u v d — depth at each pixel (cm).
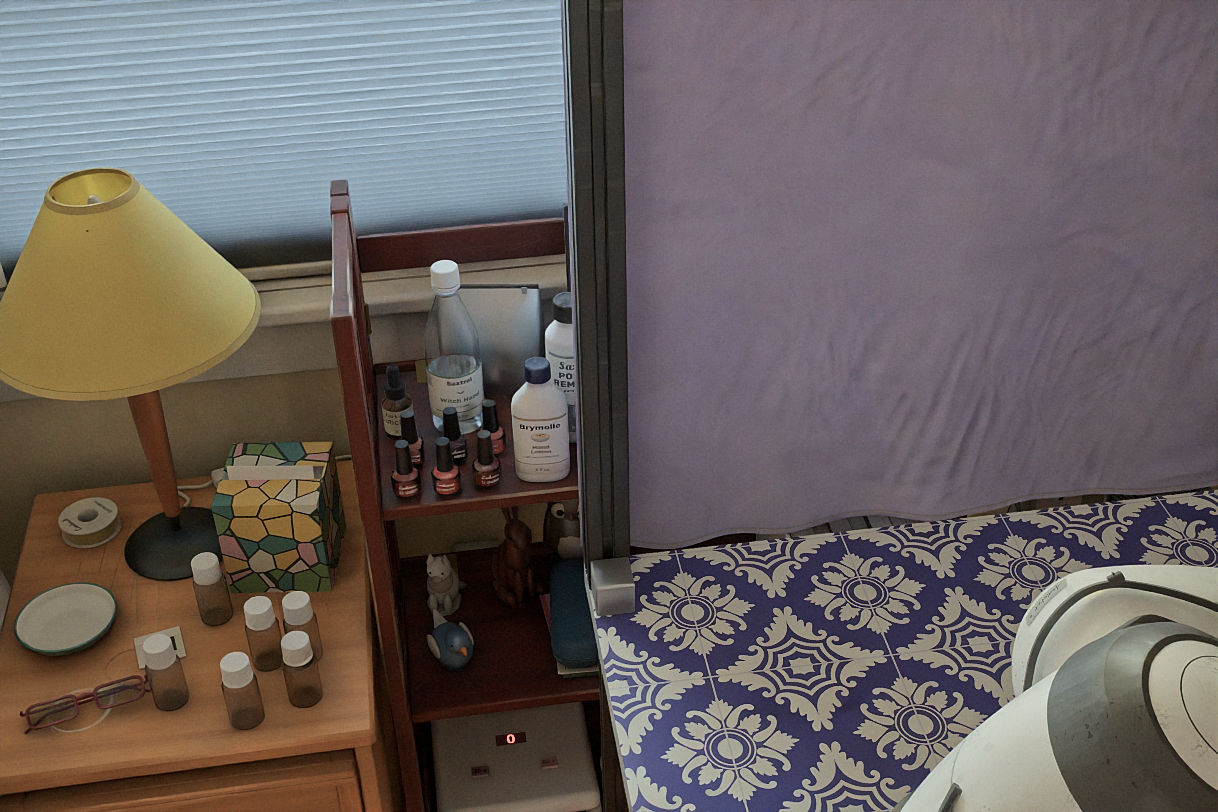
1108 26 117.4
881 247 126.8
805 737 122.4
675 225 121.3
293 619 153.4
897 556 140.5
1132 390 140.3
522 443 151.2
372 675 156.7
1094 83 120.2
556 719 196.3
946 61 117.2
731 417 135.1
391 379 157.1
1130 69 120.2
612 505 132.8
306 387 184.1
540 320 162.5
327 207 171.9
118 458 185.8
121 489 182.7
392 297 173.4
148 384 144.9
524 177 174.1
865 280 128.5
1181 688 52.6
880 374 135.3
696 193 119.8
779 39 114.1
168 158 165.8
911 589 136.8
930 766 119.7
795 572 139.0
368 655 158.7
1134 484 146.7
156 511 179.0
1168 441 143.9
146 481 188.6
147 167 166.2
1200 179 127.3
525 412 148.8
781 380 133.1
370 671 156.9
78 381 143.9
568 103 111.5
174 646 159.9
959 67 117.4
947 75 117.9
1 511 187.7
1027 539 142.2
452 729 195.2
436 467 151.4
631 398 132.0
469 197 174.4
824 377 133.6
